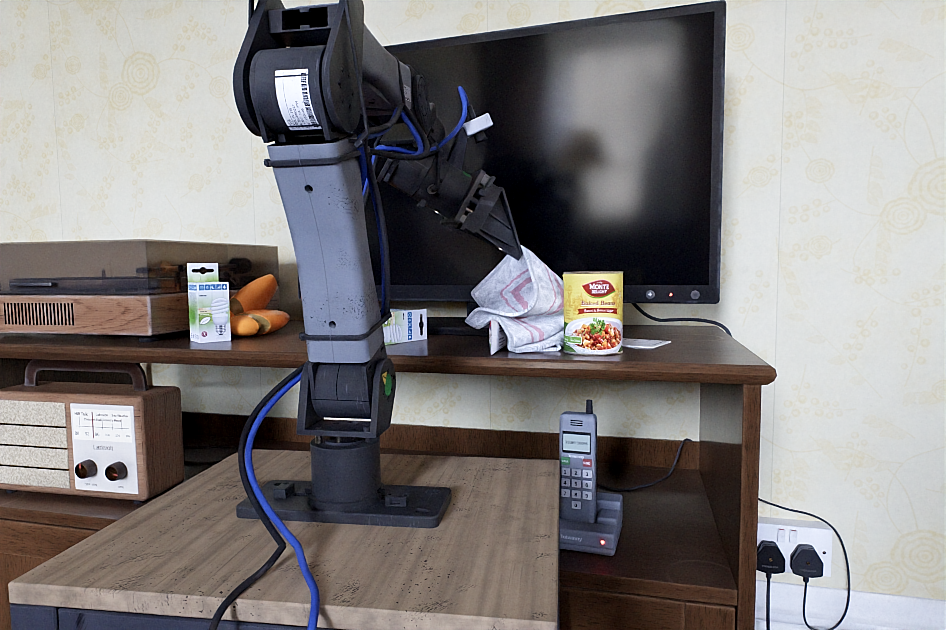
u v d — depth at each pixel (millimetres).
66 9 1443
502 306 862
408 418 1310
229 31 1341
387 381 584
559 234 989
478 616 401
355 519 546
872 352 1079
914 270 1053
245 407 1409
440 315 1273
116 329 929
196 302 921
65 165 1480
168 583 447
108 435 974
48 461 1004
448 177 763
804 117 1076
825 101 1066
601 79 950
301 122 471
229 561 480
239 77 462
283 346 874
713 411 934
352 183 509
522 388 1242
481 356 757
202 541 515
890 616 1093
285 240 1348
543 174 990
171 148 1402
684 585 721
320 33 501
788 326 1109
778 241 1102
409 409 1307
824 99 1066
